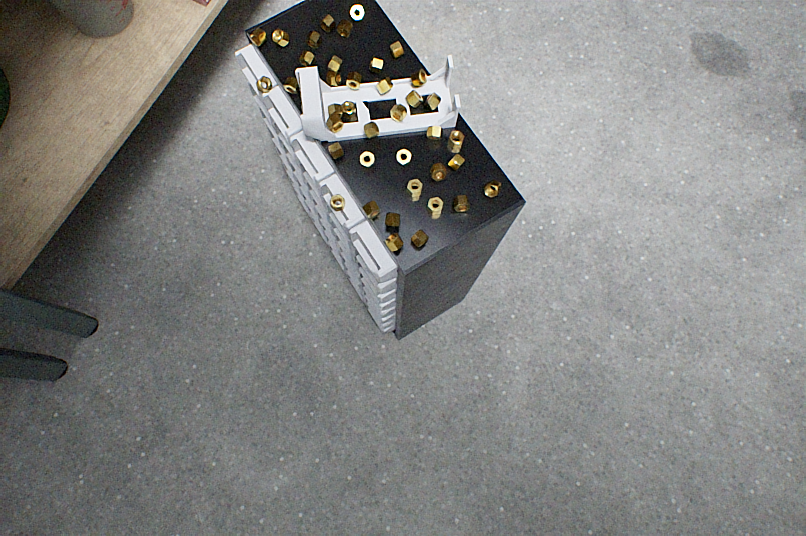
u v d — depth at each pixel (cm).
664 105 100.9
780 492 82.0
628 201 95.7
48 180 77.1
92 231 96.2
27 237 74.7
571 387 86.8
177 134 101.4
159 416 86.9
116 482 84.3
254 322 90.9
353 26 54.7
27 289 93.4
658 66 103.2
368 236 49.4
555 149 98.9
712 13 106.2
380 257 48.8
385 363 88.4
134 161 100.0
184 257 94.5
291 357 89.1
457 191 49.3
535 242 93.9
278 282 92.8
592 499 82.1
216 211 96.8
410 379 87.6
